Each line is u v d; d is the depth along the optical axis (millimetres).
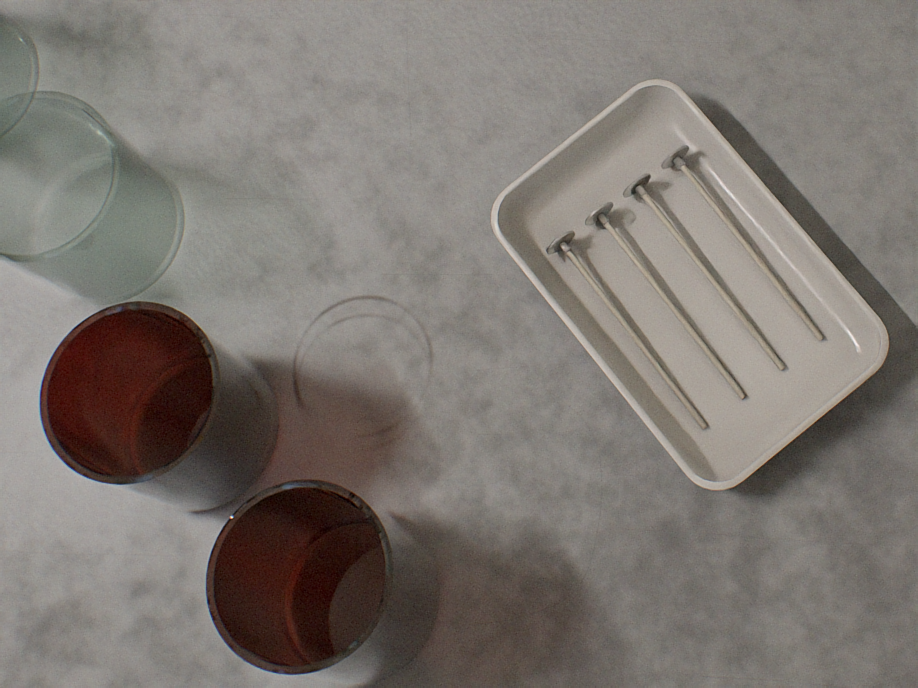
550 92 963
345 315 946
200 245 965
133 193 977
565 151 935
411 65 976
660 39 962
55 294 968
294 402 939
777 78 949
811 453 901
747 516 897
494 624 899
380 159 965
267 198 967
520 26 974
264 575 919
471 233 949
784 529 893
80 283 968
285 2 993
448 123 965
